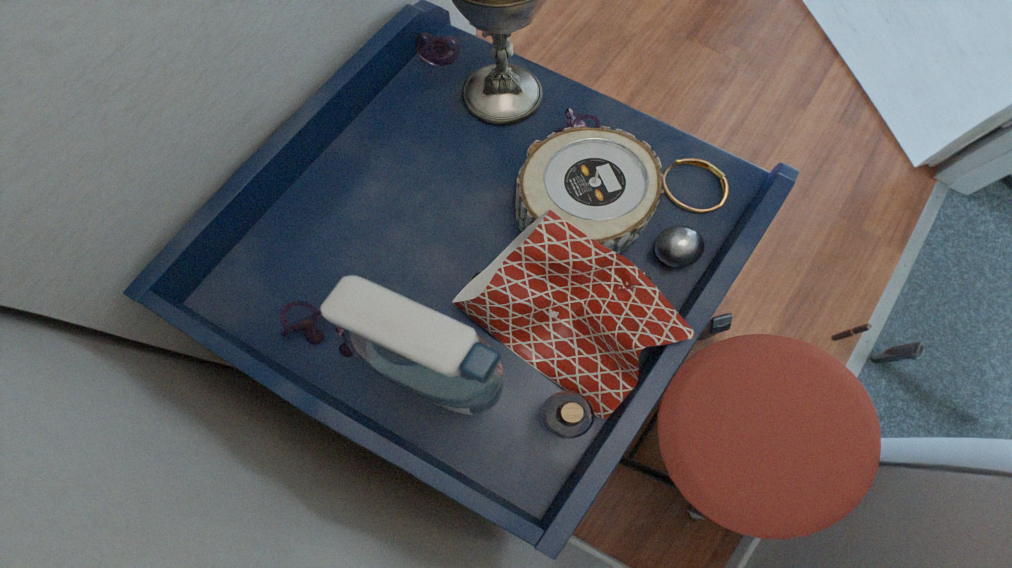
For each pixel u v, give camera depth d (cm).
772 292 129.4
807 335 126.3
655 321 47.1
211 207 50.8
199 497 32.1
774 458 72.2
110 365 47.3
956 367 123.9
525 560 68.3
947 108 123.8
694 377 75.7
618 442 44.6
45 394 33.1
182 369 63.5
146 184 45.4
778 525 69.9
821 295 129.2
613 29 152.3
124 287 50.0
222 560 26.3
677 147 59.0
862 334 126.3
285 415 73.0
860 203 136.5
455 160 58.5
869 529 80.6
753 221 50.7
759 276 130.6
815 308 128.2
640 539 113.2
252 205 54.1
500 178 57.9
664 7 154.9
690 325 47.6
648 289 49.5
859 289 129.6
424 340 24.7
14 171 35.4
